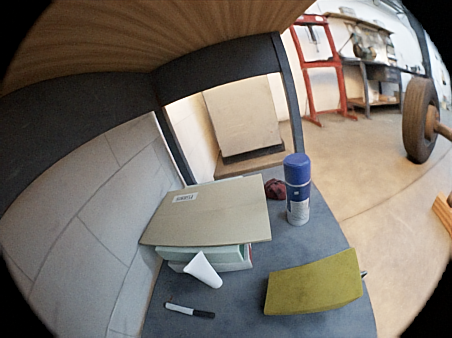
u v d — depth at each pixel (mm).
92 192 265
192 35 303
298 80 2050
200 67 475
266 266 315
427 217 245
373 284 268
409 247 250
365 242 451
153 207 490
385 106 1823
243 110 1088
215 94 1040
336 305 127
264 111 1080
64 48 77
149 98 479
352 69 1745
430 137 337
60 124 151
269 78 2092
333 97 2094
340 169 957
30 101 71
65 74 138
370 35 1180
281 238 372
